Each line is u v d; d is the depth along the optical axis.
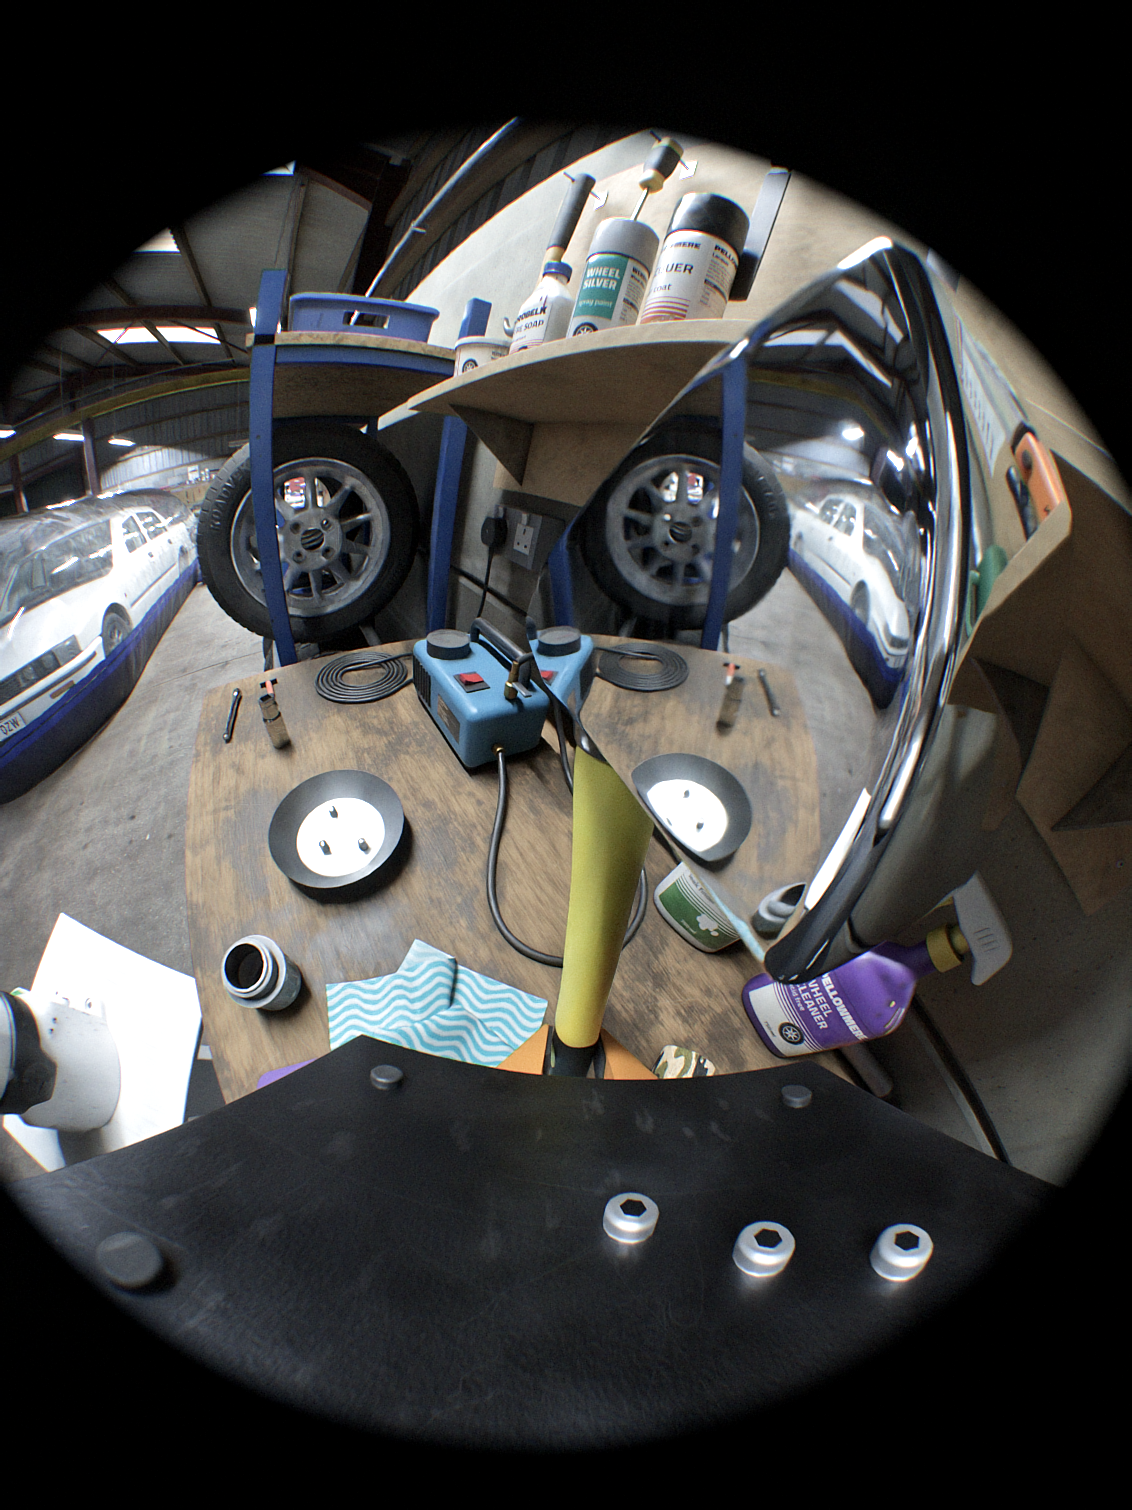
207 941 0.224
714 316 0.089
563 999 0.103
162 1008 0.200
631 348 0.101
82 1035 0.109
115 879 0.799
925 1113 0.152
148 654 1.697
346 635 1.137
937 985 0.178
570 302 0.147
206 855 0.277
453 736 0.426
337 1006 0.230
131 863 0.874
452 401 0.276
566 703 0.053
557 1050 0.119
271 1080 0.169
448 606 0.833
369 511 0.648
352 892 0.304
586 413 0.260
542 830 0.406
